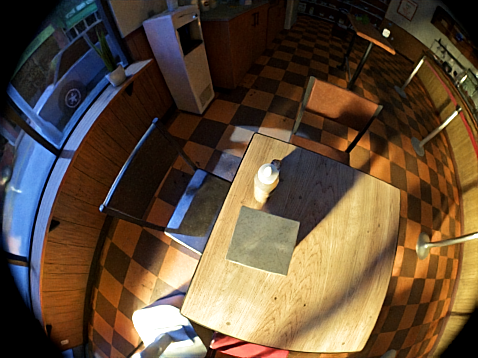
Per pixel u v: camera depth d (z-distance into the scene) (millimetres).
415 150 1506
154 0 648
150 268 1039
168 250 1109
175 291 982
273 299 396
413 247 1053
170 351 558
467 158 1090
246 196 521
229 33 1042
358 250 445
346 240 461
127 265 1026
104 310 794
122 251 1070
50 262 444
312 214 498
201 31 988
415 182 1335
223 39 1107
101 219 1030
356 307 364
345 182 540
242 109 1646
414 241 1076
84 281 776
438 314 585
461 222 1036
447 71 1411
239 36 1207
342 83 1921
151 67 1068
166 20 674
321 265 434
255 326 360
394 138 1569
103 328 691
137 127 1219
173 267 1059
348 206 505
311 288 406
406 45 2710
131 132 1170
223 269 433
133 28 679
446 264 874
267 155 578
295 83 1848
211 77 1569
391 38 2883
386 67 2421
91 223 915
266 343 333
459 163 1298
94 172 889
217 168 1382
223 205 509
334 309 371
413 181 1340
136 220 563
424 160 1462
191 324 675
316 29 2914
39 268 271
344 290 395
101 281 921
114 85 746
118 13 482
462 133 1205
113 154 1044
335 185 535
